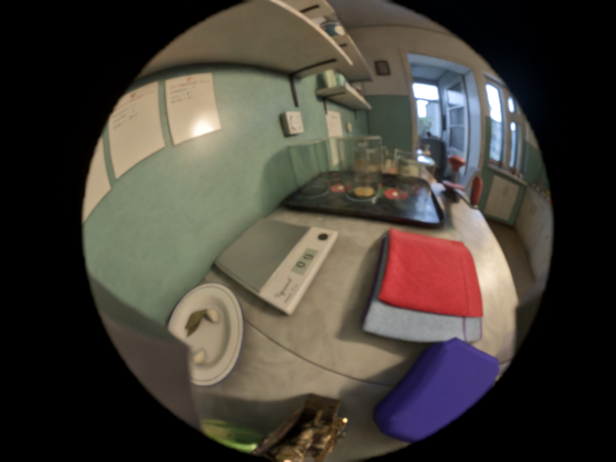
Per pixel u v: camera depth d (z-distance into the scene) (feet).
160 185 0.434
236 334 0.404
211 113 0.560
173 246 0.554
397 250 0.616
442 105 5.085
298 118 1.218
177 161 0.494
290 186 1.475
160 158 0.389
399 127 4.252
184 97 0.341
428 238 0.682
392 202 1.088
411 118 3.763
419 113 6.800
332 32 0.679
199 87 0.385
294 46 0.470
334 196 1.325
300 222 1.080
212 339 0.401
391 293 0.458
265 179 1.159
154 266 0.429
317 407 0.188
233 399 0.195
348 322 0.469
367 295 0.547
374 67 2.946
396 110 3.859
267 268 0.675
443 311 0.339
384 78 3.140
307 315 0.520
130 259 0.278
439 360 0.165
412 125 3.903
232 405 0.168
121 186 0.196
